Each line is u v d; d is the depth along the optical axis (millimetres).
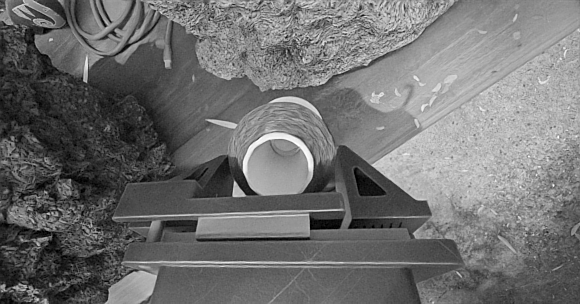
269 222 73
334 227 82
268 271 66
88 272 231
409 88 310
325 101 329
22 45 179
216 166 112
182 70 358
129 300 413
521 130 873
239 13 171
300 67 232
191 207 79
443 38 298
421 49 303
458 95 302
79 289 231
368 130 323
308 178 100
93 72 382
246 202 76
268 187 116
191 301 65
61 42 385
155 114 372
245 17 170
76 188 178
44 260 185
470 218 932
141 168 265
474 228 931
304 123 101
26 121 166
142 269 81
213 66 294
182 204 80
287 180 129
